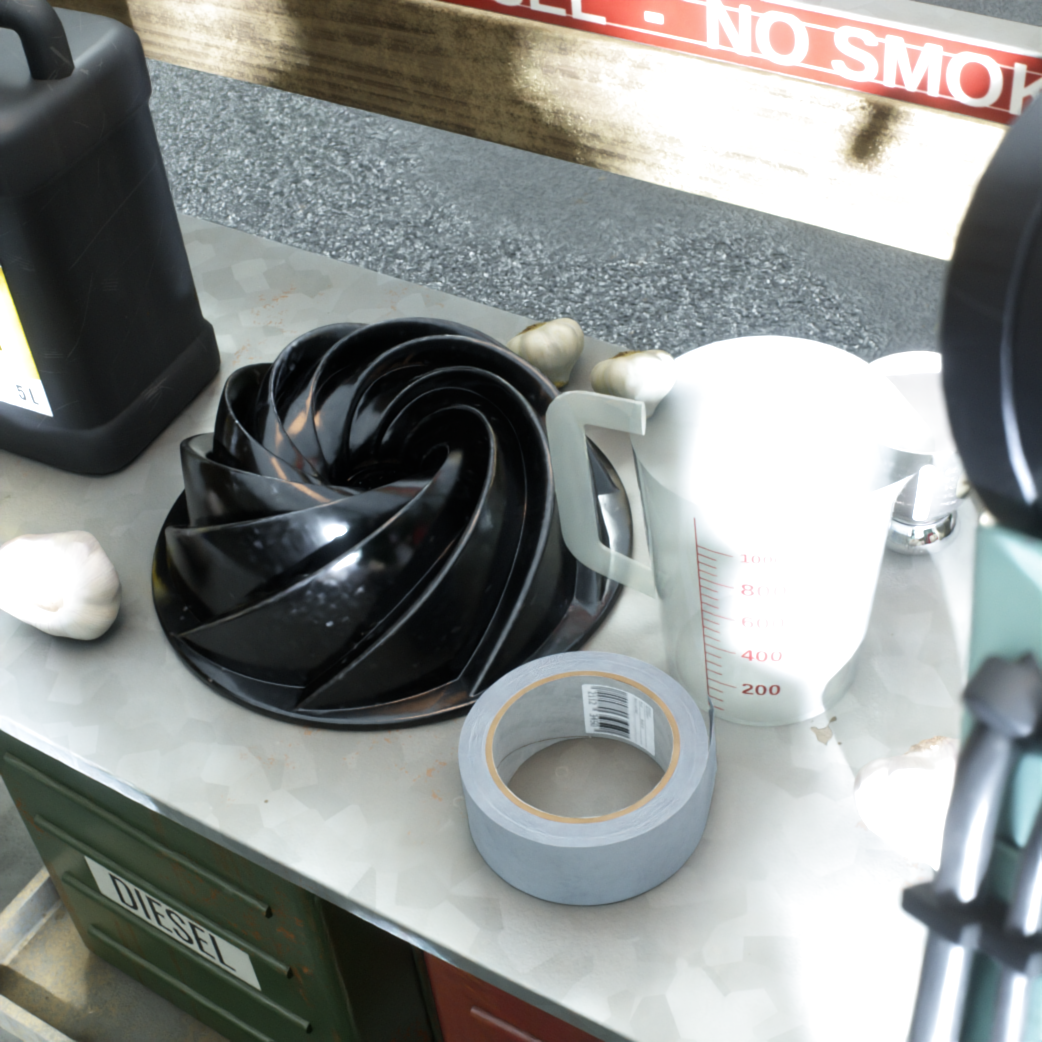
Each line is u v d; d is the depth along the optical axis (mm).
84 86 847
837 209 938
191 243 1139
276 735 817
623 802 770
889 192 911
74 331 903
